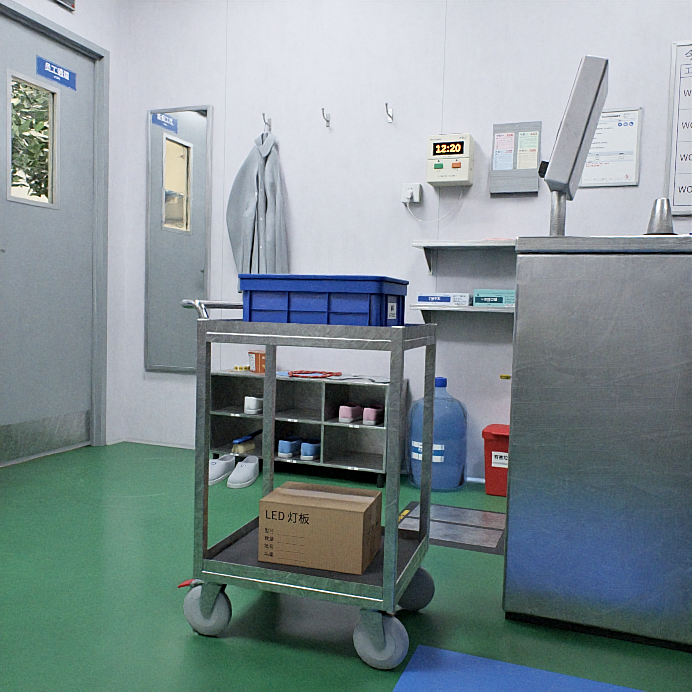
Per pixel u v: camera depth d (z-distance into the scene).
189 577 1.959
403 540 1.815
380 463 3.105
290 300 1.557
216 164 3.562
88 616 1.700
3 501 2.633
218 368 3.610
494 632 1.679
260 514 1.631
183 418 3.701
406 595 1.778
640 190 2.854
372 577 1.560
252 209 3.361
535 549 1.710
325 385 3.057
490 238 2.941
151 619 1.694
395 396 1.413
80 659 1.496
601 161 2.898
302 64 3.367
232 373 3.225
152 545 2.207
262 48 3.440
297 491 1.712
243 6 3.468
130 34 3.716
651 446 1.605
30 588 1.853
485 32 3.050
